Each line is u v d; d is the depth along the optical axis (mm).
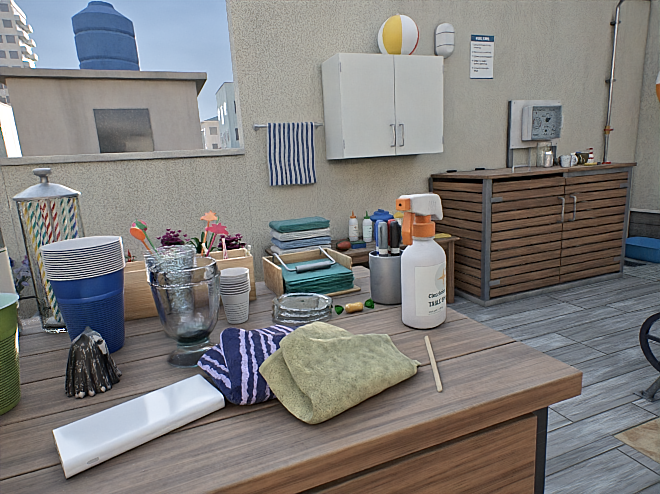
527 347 540
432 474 435
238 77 2505
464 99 3110
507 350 535
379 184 2971
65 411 461
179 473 354
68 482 352
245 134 2575
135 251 2459
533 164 3460
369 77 2496
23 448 400
